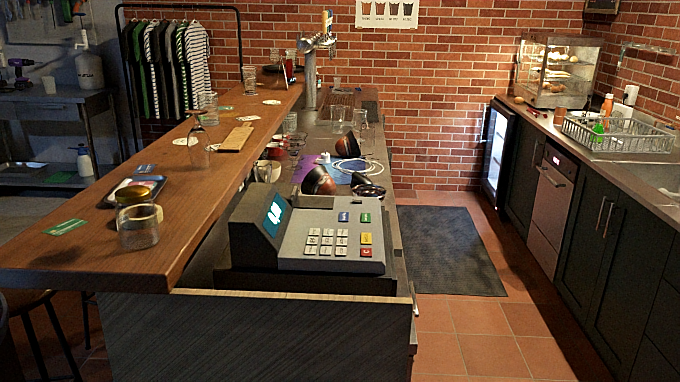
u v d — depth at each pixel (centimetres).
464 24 376.7
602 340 218.3
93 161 379.3
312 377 104.1
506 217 377.8
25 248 103.6
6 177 398.3
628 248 201.4
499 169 363.5
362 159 217.9
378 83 397.1
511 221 369.2
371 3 373.5
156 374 105.8
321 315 97.8
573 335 246.8
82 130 424.3
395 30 380.6
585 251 238.8
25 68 405.5
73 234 110.0
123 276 95.4
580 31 374.8
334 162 213.3
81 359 223.9
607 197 219.7
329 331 99.2
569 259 256.3
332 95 347.6
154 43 345.1
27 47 398.7
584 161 237.3
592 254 231.7
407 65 390.5
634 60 300.5
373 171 204.5
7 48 399.8
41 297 144.5
